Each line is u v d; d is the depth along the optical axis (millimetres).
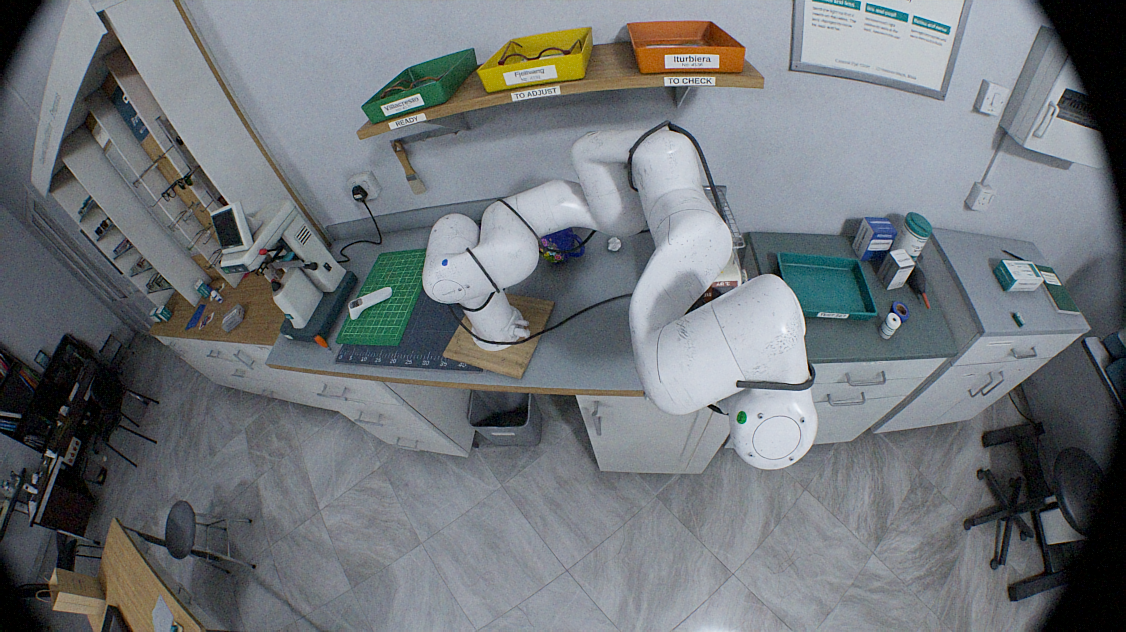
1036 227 559
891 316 672
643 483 1400
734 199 959
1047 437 698
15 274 1641
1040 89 262
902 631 669
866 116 630
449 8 649
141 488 1870
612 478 1442
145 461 2044
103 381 1744
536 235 566
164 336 1603
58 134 533
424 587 1295
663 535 1255
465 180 1068
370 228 1265
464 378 830
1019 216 576
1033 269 499
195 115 694
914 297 731
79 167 785
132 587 677
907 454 1089
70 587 508
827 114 671
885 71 512
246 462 1847
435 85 584
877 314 744
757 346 234
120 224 1081
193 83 652
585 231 1030
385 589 1305
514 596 1225
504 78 563
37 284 1964
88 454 2346
